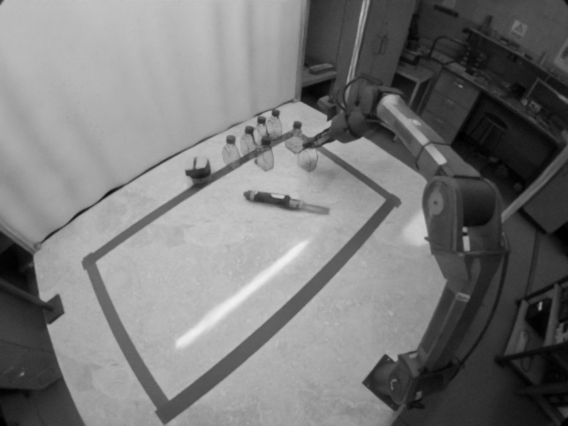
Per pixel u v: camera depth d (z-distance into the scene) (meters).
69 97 0.389
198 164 0.597
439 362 0.241
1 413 0.569
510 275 1.464
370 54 1.369
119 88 0.475
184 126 0.696
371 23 1.153
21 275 0.824
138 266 0.504
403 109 0.346
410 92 2.374
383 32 1.278
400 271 0.532
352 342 0.434
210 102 0.707
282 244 0.565
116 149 0.569
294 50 0.801
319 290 0.501
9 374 0.556
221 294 0.484
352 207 0.642
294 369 0.400
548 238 1.707
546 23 1.105
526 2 1.138
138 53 0.450
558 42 1.111
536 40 1.282
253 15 0.588
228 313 0.461
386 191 0.686
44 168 0.432
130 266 0.502
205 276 0.506
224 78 0.685
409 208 0.652
